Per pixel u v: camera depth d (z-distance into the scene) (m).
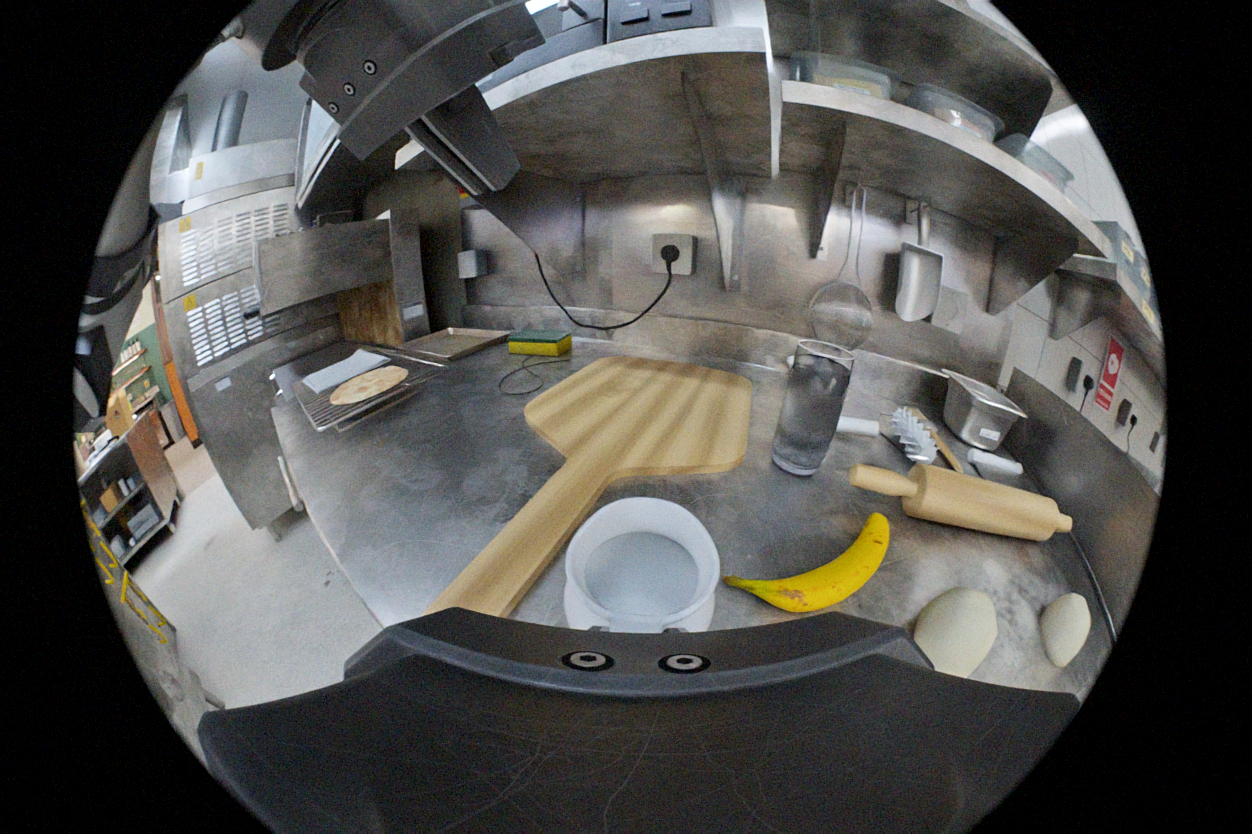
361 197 0.995
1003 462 0.237
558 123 0.296
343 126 0.063
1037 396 0.219
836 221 0.445
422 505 0.258
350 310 1.008
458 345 0.773
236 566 0.637
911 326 0.447
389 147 0.620
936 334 0.420
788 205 0.477
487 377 0.557
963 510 0.174
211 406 0.547
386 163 0.737
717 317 0.648
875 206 0.389
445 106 0.076
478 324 0.946
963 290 0.347
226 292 0.527
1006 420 0.254
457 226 0.841
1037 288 0.206
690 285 0.644
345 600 0.806
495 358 0.661
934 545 0.184
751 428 0.398
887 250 0.416
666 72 0.177
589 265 0.725
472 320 0.952
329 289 0.567
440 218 0.858
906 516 0.227
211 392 0.542
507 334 0.790
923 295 0.377
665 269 0.601
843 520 0.239
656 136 0.347
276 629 0.521
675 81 0.192
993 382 0.360
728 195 0.451
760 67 0.140
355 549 0.195
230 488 0.646
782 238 0.514
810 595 0.157
